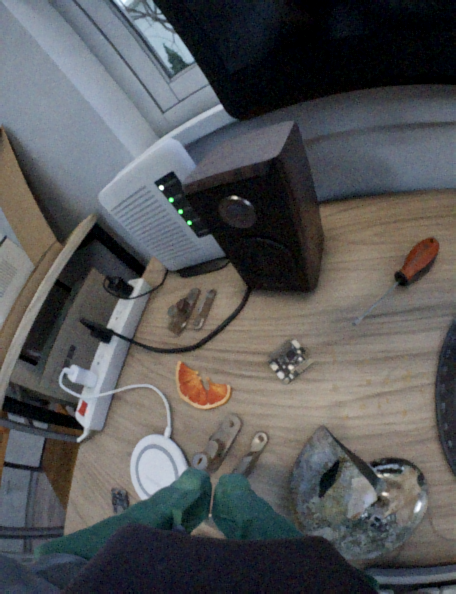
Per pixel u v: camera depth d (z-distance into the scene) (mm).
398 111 140
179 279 353
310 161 254
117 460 205
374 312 172
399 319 155
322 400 156
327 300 206
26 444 1142
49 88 167
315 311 206
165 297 344
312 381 170
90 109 216
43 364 443
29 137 247
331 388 157
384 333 157
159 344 290
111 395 272
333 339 181
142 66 219
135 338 325
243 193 133
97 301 483
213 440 159
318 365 175
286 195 126
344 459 102
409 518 53
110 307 517
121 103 259
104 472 199
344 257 222
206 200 151
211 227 179
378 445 110
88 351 443
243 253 195
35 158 297
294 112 191
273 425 163
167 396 233
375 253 203
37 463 1156
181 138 229
